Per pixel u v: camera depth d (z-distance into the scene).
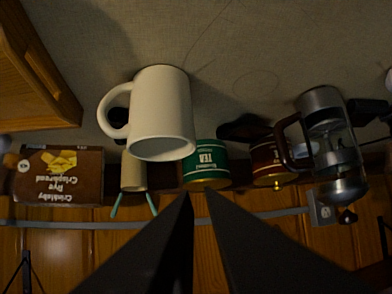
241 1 0.185
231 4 0.188
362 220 0.633
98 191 0.431
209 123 0.416
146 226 0.055
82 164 0.439
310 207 0.613
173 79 0.253
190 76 0.287
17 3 0.143
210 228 0.574
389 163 0.602
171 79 0.252
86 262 0.503
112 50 0.228
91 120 0.364
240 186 0.603
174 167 0.598
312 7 0.189
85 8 0.173
